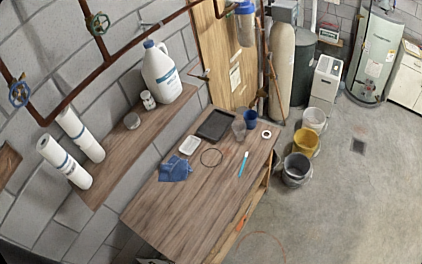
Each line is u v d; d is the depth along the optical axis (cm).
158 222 98.0
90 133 68.3
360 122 213.6
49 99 55.3
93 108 72.6
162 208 102.7
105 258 99.9
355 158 188.1
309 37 184.1
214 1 92.0
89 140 66.1
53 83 54.8
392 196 152.0
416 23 149.2
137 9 72.6
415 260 101.6
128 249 117.7
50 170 61.8
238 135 124.3
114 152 75.3
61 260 71.1
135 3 69.9
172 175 112.5
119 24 68.6
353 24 216.8
